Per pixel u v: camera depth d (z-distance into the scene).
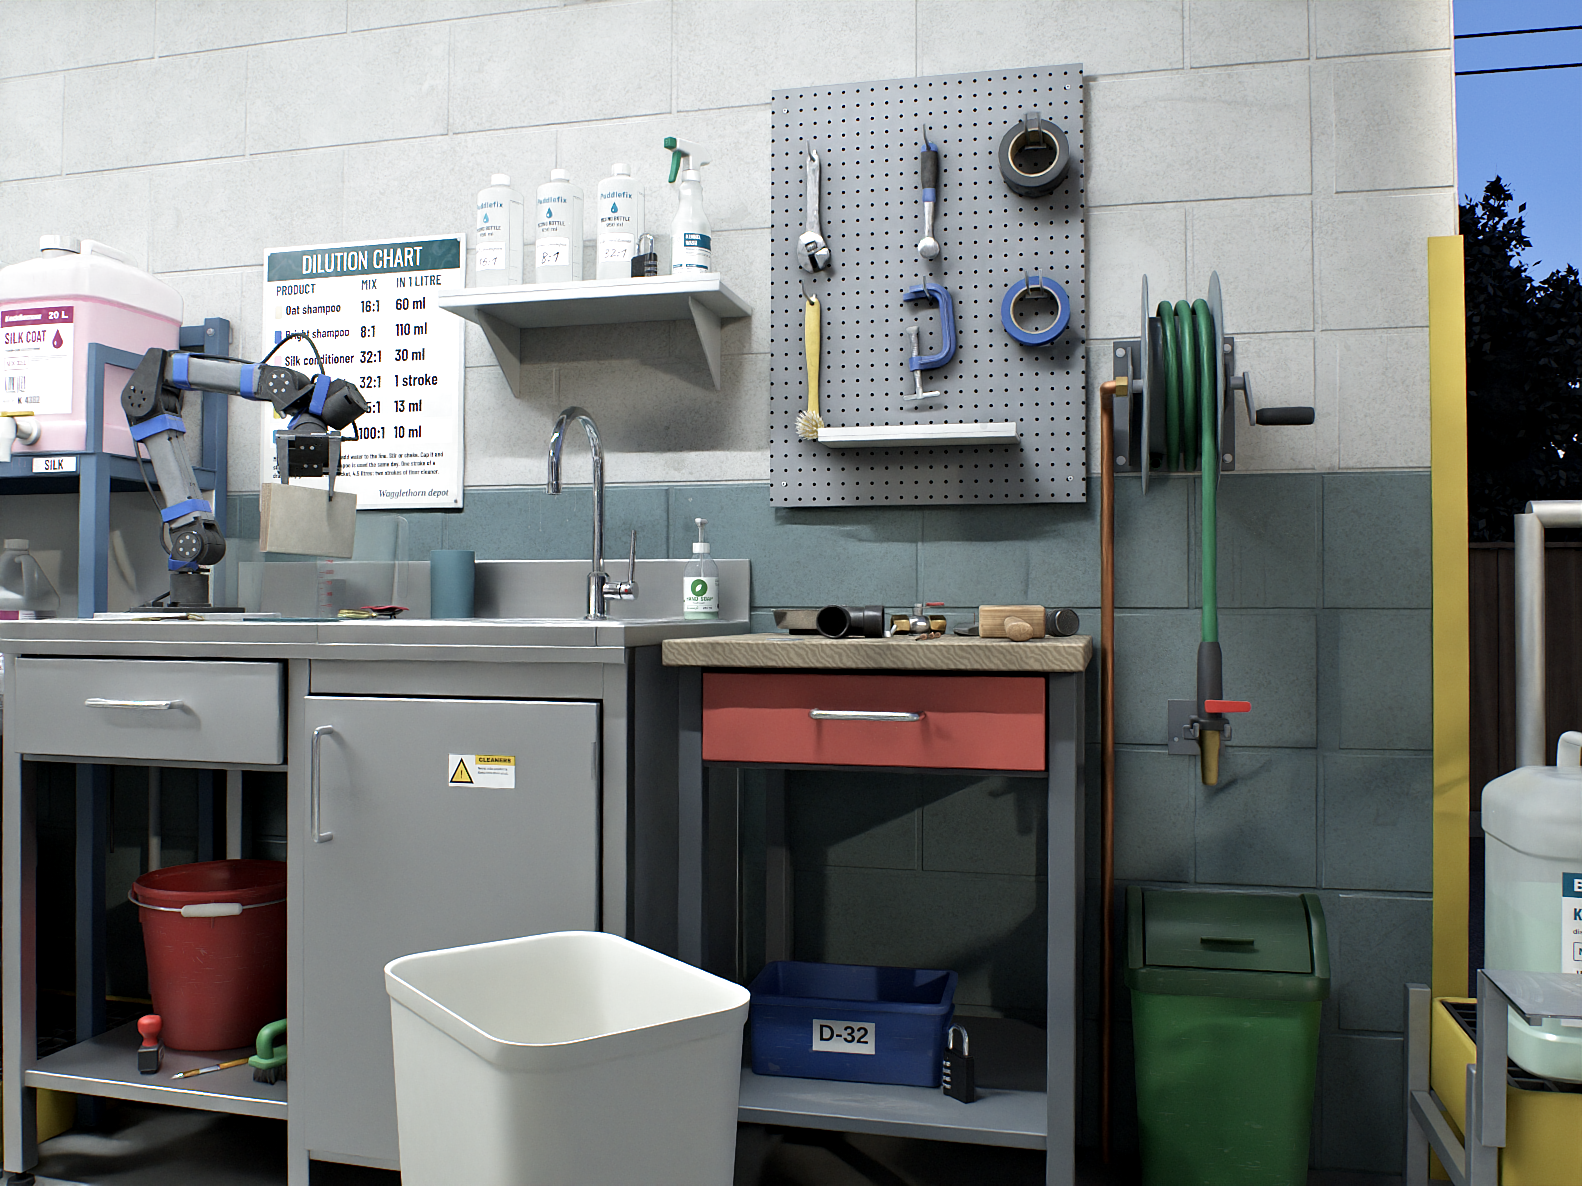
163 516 2.196
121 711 1.935
